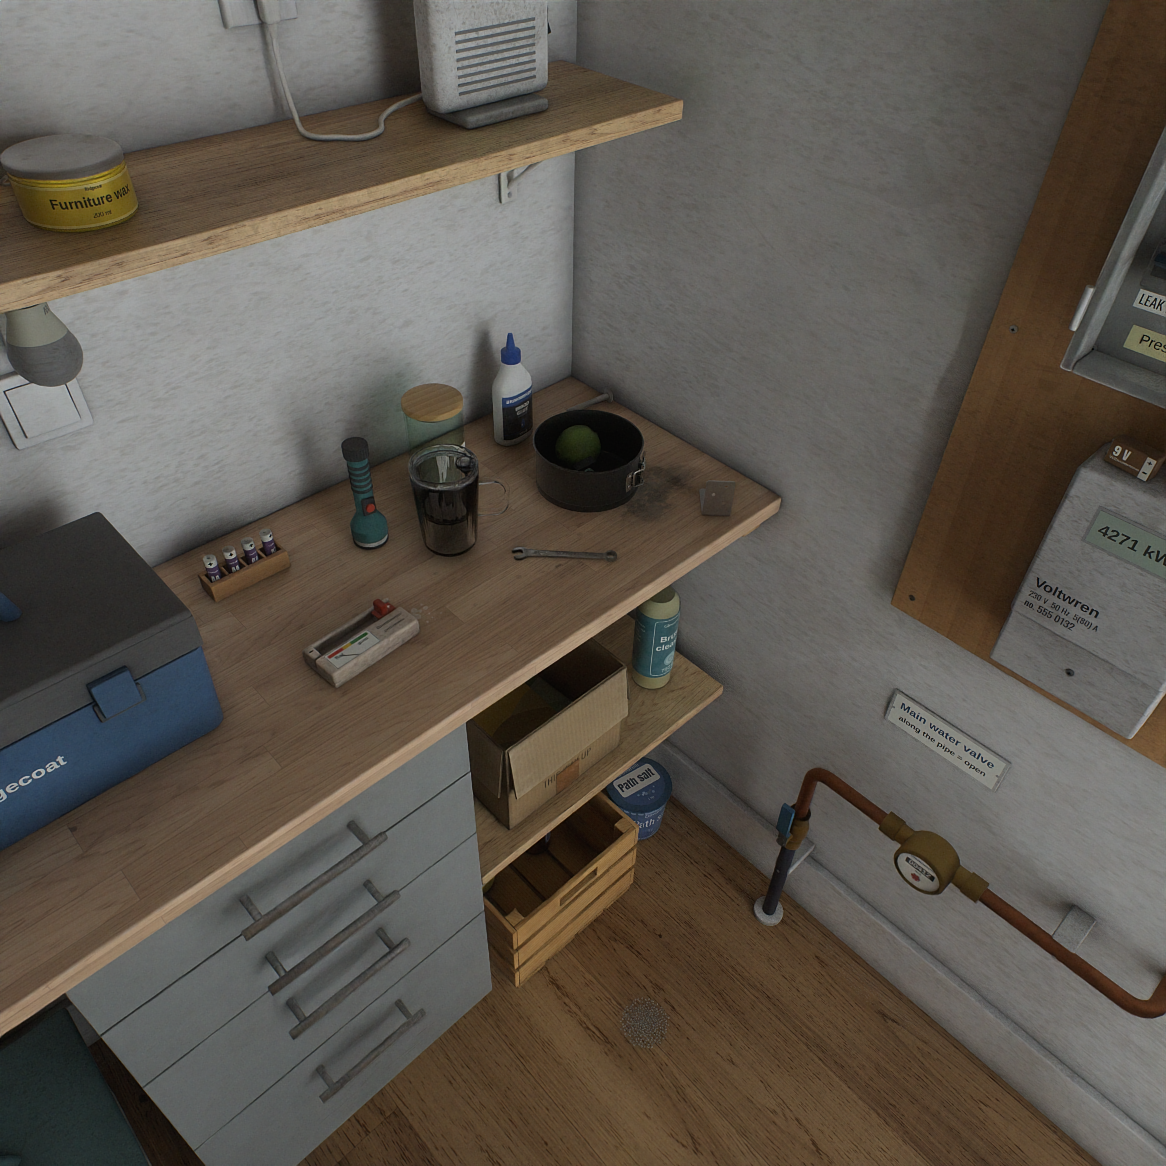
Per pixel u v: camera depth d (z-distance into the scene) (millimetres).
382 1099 1531
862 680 1401
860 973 1707
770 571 1438
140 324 1026
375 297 1220
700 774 1850
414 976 1341
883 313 1087
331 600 1157
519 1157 1476
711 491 1273
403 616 1106
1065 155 860
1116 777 1152
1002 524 1083
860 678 1402
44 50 845
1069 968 1246
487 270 1330
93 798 940
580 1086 1553
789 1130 1515
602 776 1490
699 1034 1619
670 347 1371
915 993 1652
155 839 907
